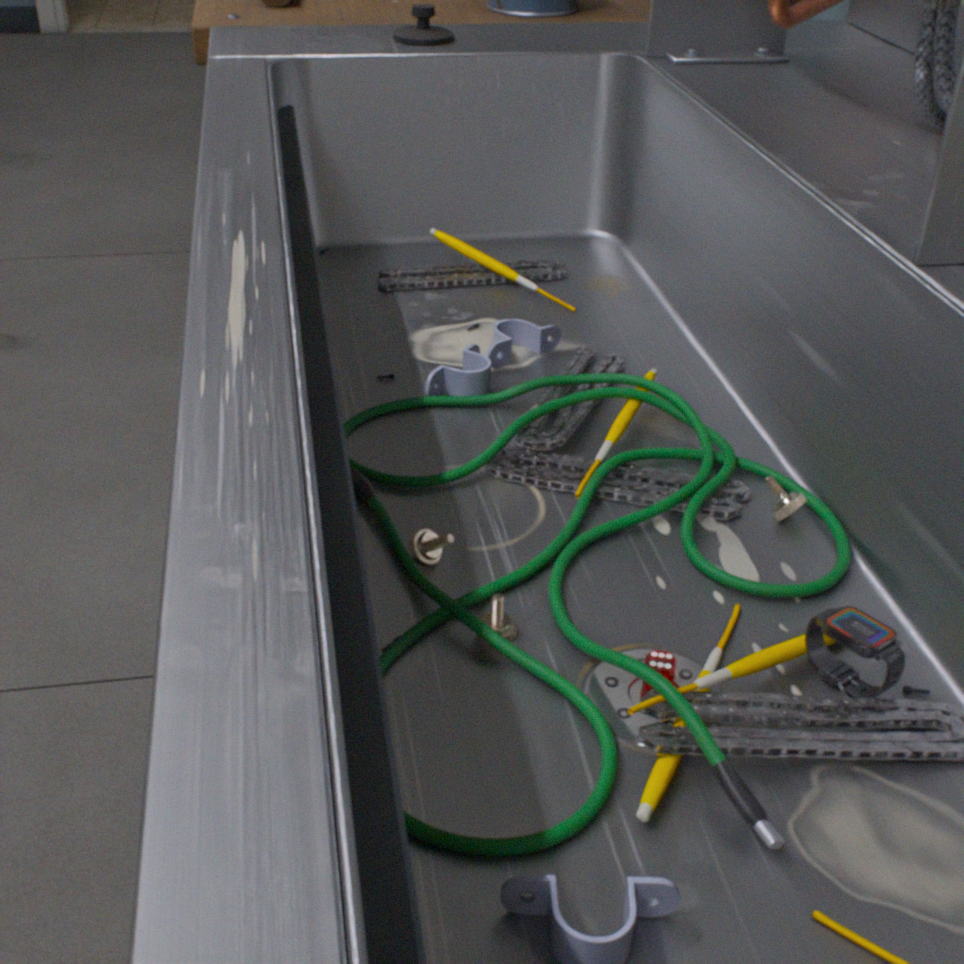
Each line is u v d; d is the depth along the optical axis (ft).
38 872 4.401
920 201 2.177
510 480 2.263
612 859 1.506
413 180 3.253
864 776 1.639
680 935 1.412
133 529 6.312
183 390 1.477
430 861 1.496
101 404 7.476
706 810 1.579
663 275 3.031
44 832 4.561
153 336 8.339
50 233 9.996
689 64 3.076
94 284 9.097
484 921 1.421
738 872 1.493
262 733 0.972
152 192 10.955
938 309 1.808
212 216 2.014
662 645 1.867
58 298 8.856
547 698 1.757
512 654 1.804
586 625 1.905
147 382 7.746
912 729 1.720
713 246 2.690
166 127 12.777
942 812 1.587
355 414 2.481
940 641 1.841
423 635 1.873
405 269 3.119
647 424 2.476
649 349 2.786
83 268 9.363
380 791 1.072
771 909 1.447
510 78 3.159
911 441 1.899
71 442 7.068
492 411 2.508
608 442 2.318
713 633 1.896
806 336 2.250
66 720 5.081
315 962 0.792
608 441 2.321
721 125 2.614
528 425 2.399
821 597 1.984
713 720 1.678
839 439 2.137
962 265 1.908
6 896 4.307
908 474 1.912
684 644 1.871
